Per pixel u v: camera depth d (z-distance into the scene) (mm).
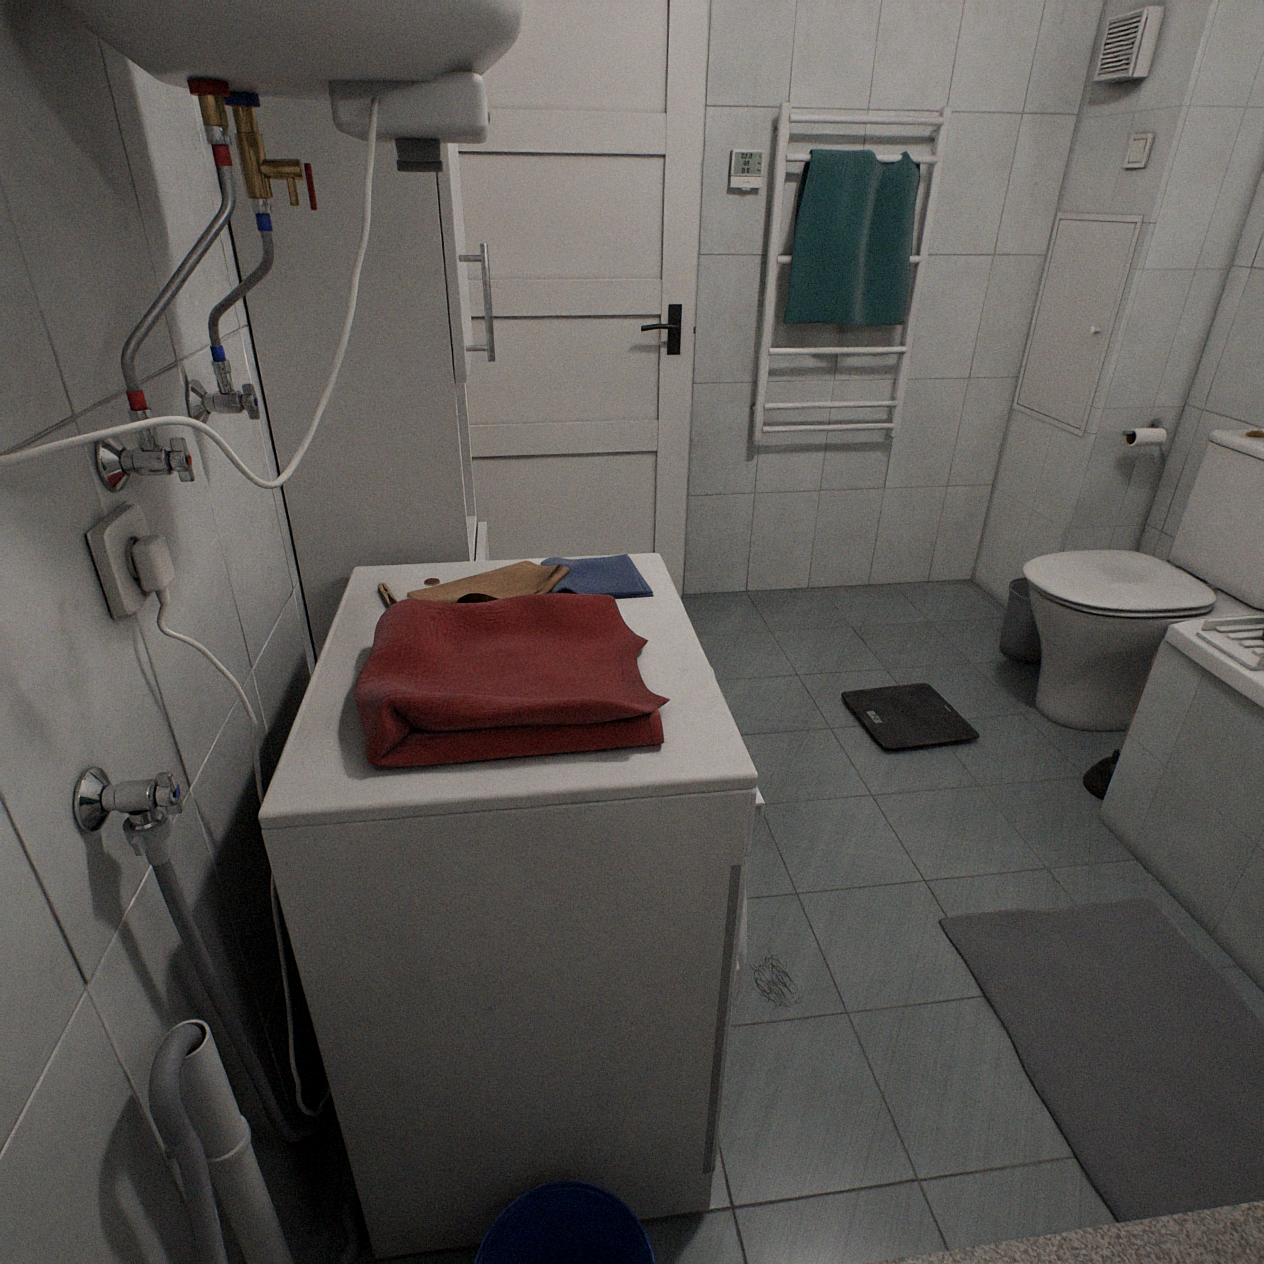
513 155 2281
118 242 791
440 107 692
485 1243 1044
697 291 2660
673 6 2165
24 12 653
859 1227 1235
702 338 2731
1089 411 2579
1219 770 1680
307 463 1272
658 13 2179
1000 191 2641
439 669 980
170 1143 679
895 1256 1202
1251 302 2332
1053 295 2716
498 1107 1051
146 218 856
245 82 689
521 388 2582
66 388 685
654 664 1042
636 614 1165
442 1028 965
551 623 1068
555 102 2238
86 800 662
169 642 854
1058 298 2692
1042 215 2693
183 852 859
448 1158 1088
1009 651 2748
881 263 2592
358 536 1339
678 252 2452
